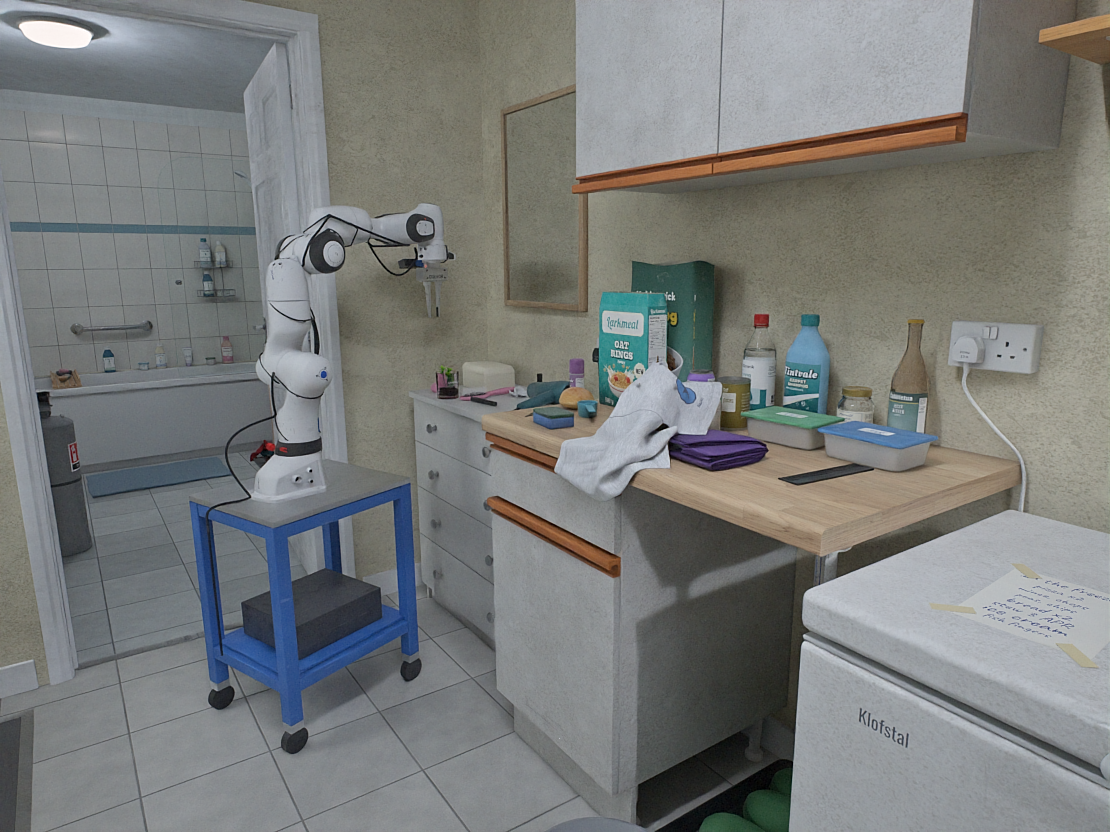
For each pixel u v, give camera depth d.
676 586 1.571
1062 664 0.783
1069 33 1.023
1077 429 1.268
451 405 2.402
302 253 1.961
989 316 1.364
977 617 0.887
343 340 2.629
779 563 1.766
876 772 0.911
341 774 1.866
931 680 0.831
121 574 3.087
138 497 4.114
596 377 2.391
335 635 2.082
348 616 2.114
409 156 2.654
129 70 4.165
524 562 1.759
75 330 4.950
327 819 1.715
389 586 2.880
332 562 2.405
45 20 3.254
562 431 1.619
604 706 1.549
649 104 1.586
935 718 0.837
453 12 2.658
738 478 1.258
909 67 1.114
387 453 2.797
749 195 1.789
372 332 2.685
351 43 2.476
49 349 4.928
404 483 2.150
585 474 1.439
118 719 2.099
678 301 1.816
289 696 1.897
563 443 1.520
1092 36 1.025
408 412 2.818
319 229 1.961
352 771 1.876
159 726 2.065
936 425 1.473
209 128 5.248
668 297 1.843
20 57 3.891
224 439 5.003
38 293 4.844
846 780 0.950
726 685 1.727
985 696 0.782
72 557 3.271
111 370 5.098
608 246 2.259
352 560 2.771
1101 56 1.127
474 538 2.404
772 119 1.330
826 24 1.219
